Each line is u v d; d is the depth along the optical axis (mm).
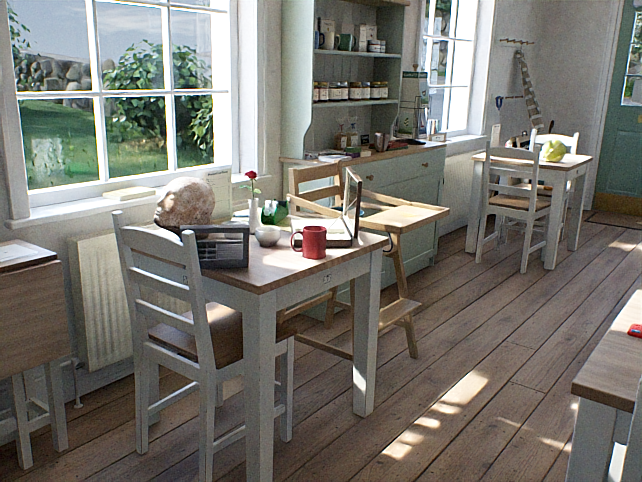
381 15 3682
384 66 3744
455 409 2497
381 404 2519
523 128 6248
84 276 2302
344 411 2458
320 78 3386
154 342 2111
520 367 2873
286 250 2050
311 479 2049
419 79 3814
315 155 3194
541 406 2539
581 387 1227
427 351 3002
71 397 2473
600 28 5791
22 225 2139
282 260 1944
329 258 1979
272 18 3007
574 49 5970
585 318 3462
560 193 4124
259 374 1822
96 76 2446
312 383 2667
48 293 1958
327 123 3520
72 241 2271
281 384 2187
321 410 2461
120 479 2021
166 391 2567
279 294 1831
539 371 2834
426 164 3798
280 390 2209
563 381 2750
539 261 4481
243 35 2968
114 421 2344
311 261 1943
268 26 2996
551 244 4236
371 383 2391
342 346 3027
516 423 2412
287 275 1809
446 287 3889
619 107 5838
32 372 2219
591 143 6033
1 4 1970
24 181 2144
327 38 3147
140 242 1844
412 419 2417
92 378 2537
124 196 2477
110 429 2293
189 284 1749
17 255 1942
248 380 1859
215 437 2264
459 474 2097
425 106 3890
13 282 1857
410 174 3726
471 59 5194
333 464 2129
